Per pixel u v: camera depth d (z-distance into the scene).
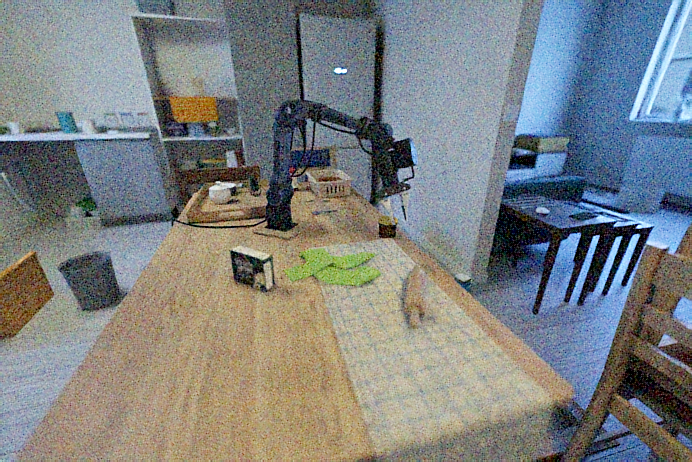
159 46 3.044
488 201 1.858
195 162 3.307
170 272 0.832
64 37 2.872
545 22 3.991
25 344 1.628
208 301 0.710
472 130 1.887
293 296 0.724
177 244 0.992
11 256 2.536
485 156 1.801
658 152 3.646
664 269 0.668
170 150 3.307
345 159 3.270
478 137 1.842
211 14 3.074
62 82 2.986
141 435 0.431
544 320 1.756
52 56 2.900
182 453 0.409
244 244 0.988
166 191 3.081
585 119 4.511
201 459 0.401
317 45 2.798
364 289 0.742
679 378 0.694
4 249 2.655
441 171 2.260
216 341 0.593
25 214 2.992
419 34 2.359
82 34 2.894
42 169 3.205
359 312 0.662
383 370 0.521
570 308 1.855
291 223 1.091
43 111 3.033
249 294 0.734
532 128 4.549
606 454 1.110
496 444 0.466
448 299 0.703
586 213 1.737
